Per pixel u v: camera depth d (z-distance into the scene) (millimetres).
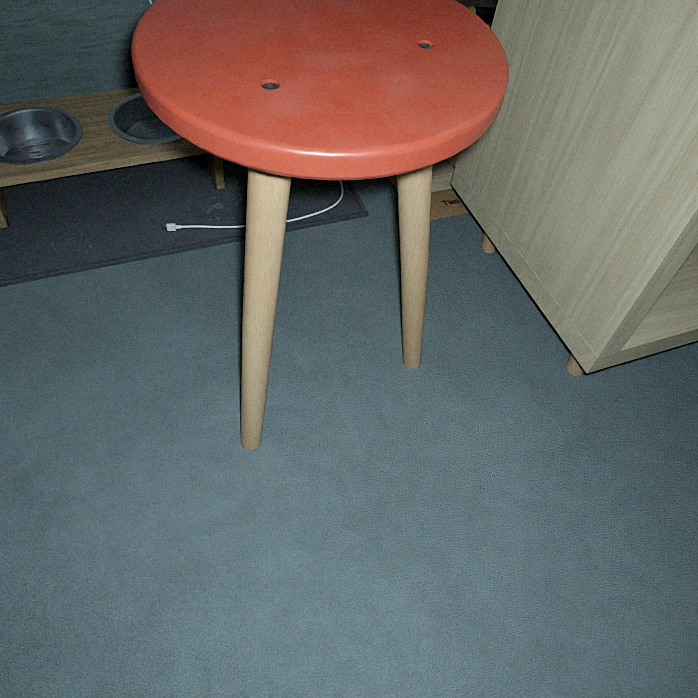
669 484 798
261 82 469
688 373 911
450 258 1019
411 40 525
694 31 524
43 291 910
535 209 787
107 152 955
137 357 853
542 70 713
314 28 524
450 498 763
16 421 781
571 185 713
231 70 475
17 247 954
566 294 769
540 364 900
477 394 860
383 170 442
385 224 1056
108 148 961
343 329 911
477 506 760
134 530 709
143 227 1001
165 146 975
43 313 886
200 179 1084
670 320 788
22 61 1088
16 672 615
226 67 477
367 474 774
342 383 853
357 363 876
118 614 655
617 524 759
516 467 796
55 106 1016
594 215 690
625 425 848
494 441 817
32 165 923
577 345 773
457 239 1048
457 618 679
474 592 697
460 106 469
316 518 735
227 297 931
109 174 1073
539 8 694
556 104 705
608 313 706
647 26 566
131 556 692
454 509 755
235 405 819
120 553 693
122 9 1080
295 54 496
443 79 491
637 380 896
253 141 426
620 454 819
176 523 718
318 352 882
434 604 686
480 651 660
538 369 894
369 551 716
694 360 927
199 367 851
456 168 948
